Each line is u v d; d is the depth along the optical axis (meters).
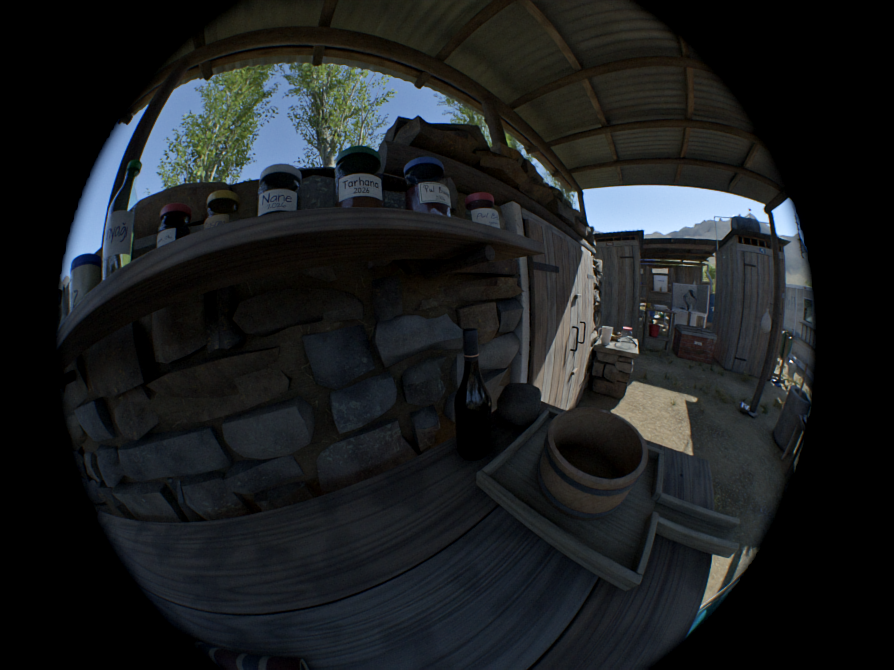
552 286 0.764
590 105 0.480
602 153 0.932
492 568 0.154
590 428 0.302
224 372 0.220
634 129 0.454
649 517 0.103
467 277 0.554
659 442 0.745
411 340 0.428
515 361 0.750
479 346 0.614
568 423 0.319
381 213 0.168
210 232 0.077
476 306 0.540
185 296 0.127
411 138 0.381
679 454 0.167
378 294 0.391
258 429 0.251
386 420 0.470
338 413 0.365
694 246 1.571
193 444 0.164
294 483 0.331
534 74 0.417
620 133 0.579
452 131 0.399
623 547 0.095
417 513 0.266
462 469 0.363
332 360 0.335
